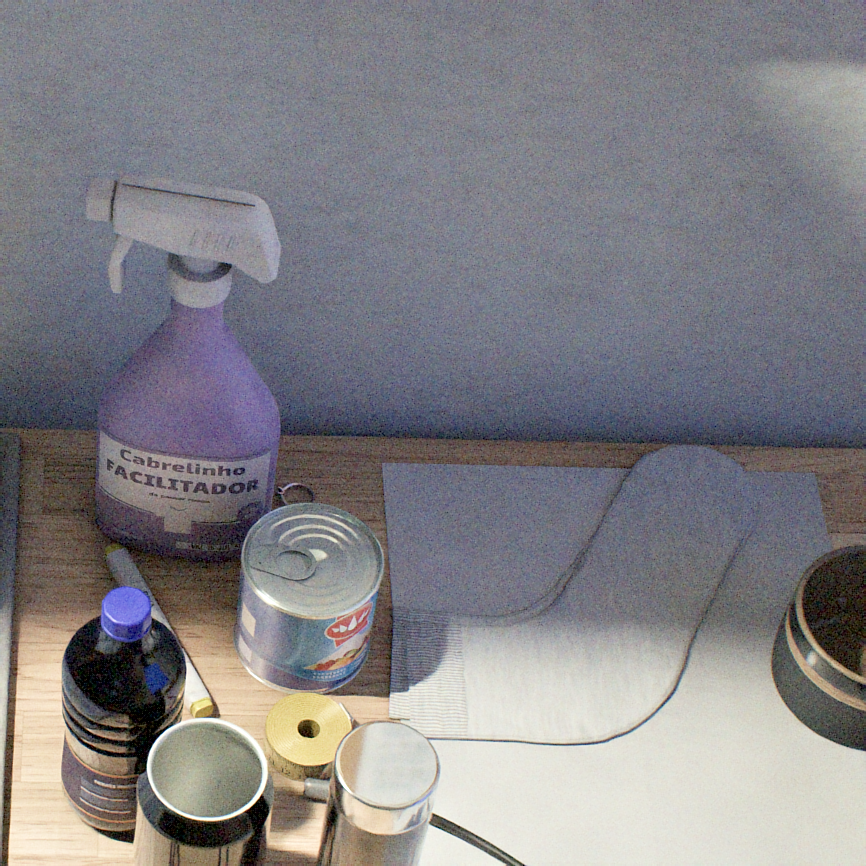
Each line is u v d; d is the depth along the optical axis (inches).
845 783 50.08
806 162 49.94
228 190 46.23
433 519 54.19
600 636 52.06
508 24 47.12
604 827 49.26
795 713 50.85
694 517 54.20
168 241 46.37
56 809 49.22
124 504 52.13
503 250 52.06
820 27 47.11
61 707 50.79
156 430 50.05
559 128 49.26
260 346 54.56
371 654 51.86
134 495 51.75
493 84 48.34
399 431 56.87
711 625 52.54
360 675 51.51
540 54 47.71
